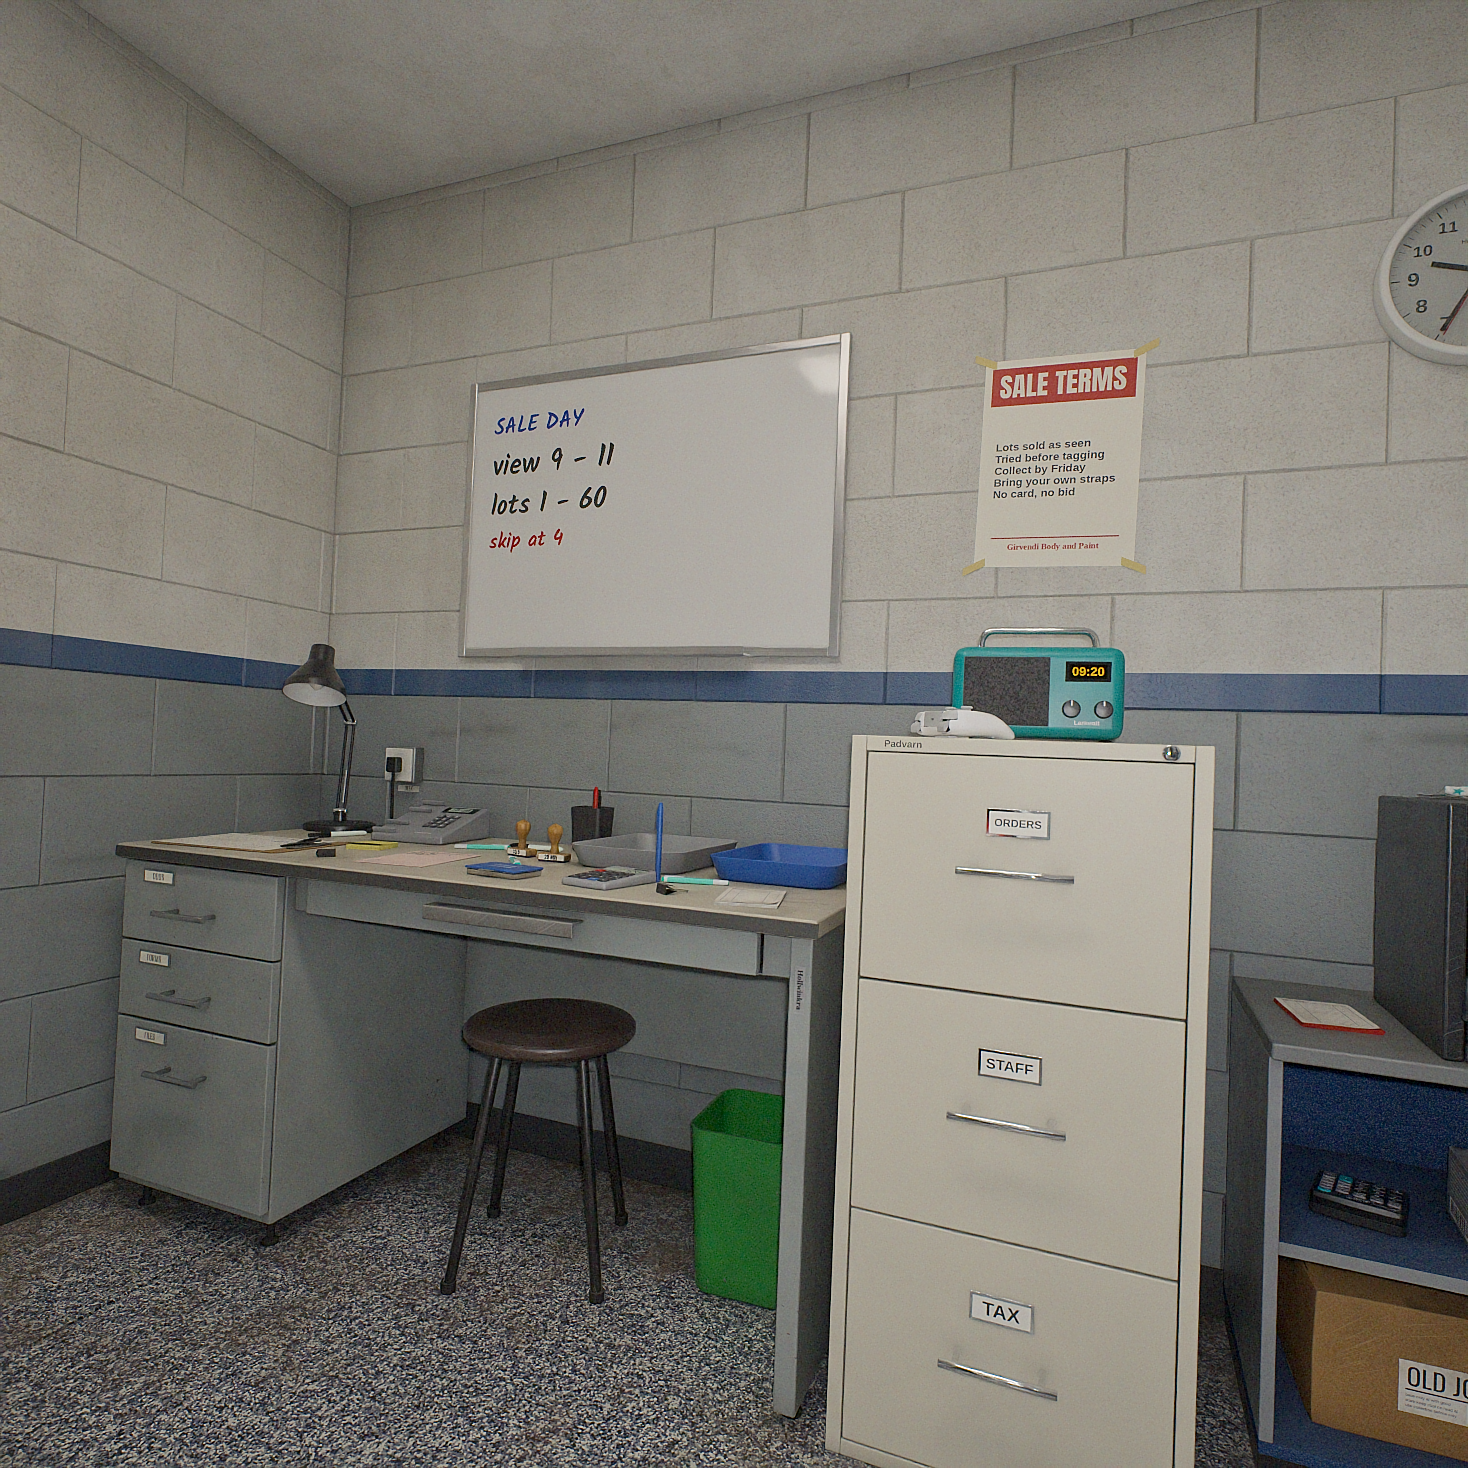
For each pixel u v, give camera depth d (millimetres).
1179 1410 1136
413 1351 1473
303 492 2411
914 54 1895
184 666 2116
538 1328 1544
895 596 1921
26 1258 1686
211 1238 1777
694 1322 1578
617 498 2166
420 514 2403
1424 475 1581
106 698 1954
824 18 1812
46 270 1820
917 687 1897
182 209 2079
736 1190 1638
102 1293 1591
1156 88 1765
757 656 2014
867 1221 1290
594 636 2176
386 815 2412
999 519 1845
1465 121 1578
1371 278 1621
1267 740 1656
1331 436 1635
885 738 1305
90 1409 1320
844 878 1691
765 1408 1378
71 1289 1599
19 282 1776
